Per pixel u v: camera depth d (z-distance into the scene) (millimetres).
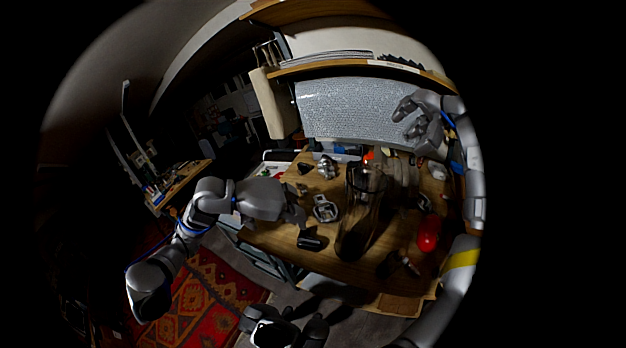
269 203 218
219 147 4824
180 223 261
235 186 234
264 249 375
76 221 1615
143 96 1523
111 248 2222
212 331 852
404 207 208
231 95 3587
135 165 2037
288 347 239
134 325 881
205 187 212
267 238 393
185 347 719
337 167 510
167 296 156
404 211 235
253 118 2599
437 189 215
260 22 229
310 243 325
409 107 113
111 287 1436
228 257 1445
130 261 1927
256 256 846
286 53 383
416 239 181
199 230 266
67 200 1138
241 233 439
